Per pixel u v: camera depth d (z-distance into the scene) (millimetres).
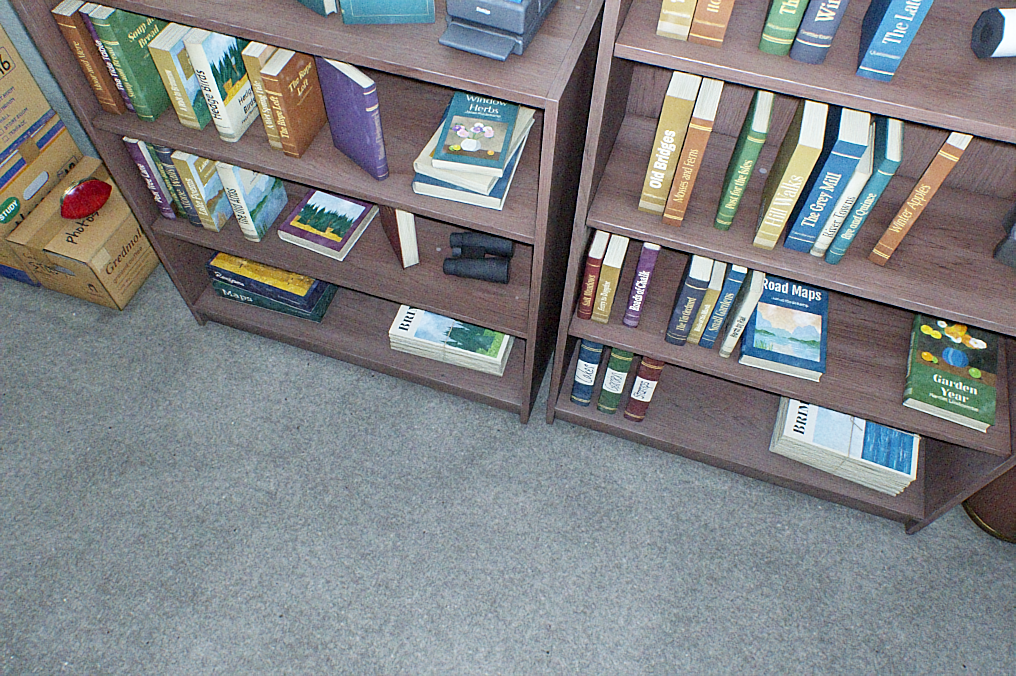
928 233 1176
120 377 1821
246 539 1603
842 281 1118
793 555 1611
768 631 1521
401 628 1508
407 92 1427
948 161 963
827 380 1389
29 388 1798
